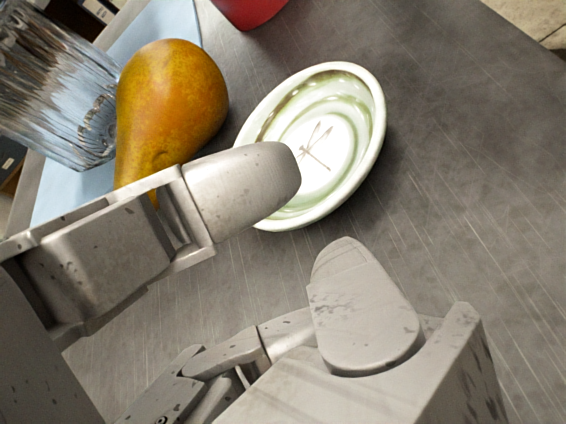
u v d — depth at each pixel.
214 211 0.099
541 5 1.146
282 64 0.266
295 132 0.215
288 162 0.106
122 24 0.597
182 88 0.230
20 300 0.059
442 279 0.142
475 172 0.150
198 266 0.236
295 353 0.058
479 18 0.178
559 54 1.058
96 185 0.384
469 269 0.138
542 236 0.127
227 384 0.103
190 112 0.237
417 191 0.163
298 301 0.179
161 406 0.101
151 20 0.493
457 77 0.173
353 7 0.241
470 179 0.150
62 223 0.080
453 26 0.185
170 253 0.103
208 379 0.110
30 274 0.083
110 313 0.085
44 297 0.085
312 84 0.209
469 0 0.186
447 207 0.152
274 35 0.289
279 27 0.289
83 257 0.077
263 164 0.102
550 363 0.112
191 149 0.254
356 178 0.157
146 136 0.236
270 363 0.111
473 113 0.161
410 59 0.195
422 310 0.142
